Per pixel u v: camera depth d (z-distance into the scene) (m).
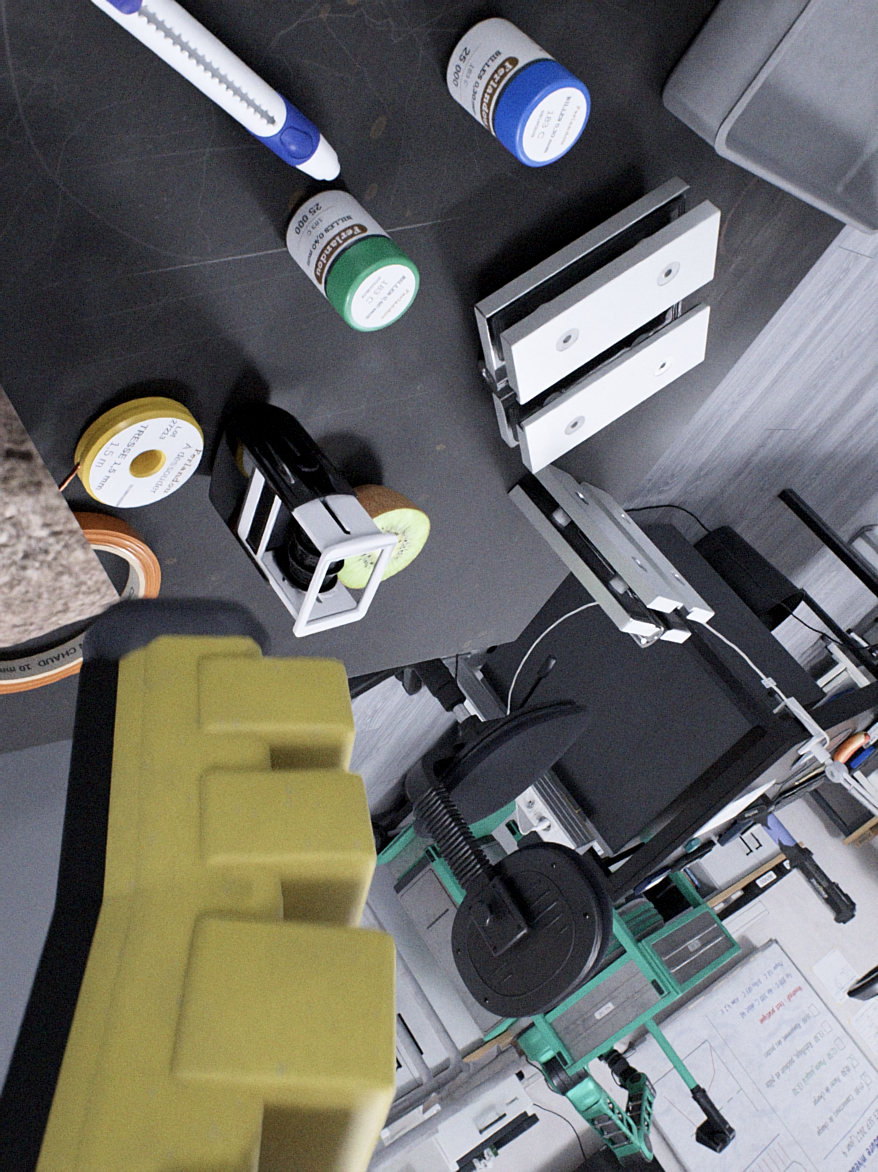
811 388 2.703
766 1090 4.305
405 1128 3.090
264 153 0.299
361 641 0.588
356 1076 0.052
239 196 0.306
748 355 2.335
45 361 0.312
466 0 0.297
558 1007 2.931
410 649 0.636
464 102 0.311
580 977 1.724
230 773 0.065
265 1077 0.051
